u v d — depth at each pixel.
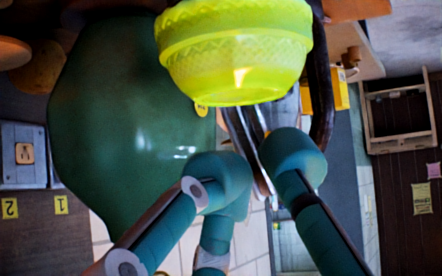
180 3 0.301
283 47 0.305
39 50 0.543
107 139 0.390
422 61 4.681
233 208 0.182
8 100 0.664
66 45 0.614
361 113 5.333
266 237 2.124
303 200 0.164
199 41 0.300
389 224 5.411
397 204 5.388
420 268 5.198
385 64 4.715
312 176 0.184
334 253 0.140
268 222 2.157
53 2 0.471
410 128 5.380
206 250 0.178
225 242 0.180
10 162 0.603
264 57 0.301
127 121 0.392
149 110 0.395
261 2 0.292
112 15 0.441
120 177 0.398
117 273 0.111
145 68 0.407
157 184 0.411
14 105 0.674
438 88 5.260
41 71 0.543
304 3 0.316
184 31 0.301
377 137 5.550
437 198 5.181
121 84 0.396
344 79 1.342
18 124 0.638
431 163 5.243
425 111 5.312
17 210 0.651
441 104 5.230
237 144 0.568
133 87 0.395
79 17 0.458
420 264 5.203
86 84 0.397
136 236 0.126
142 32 0.432
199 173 0.181
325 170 0.185
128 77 0.399
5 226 0.625
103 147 0.390
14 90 0.677
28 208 0.672
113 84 0.396
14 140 0.615
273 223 8.361
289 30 0.301
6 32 0.532
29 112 0.701
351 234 4.437
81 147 0.393
